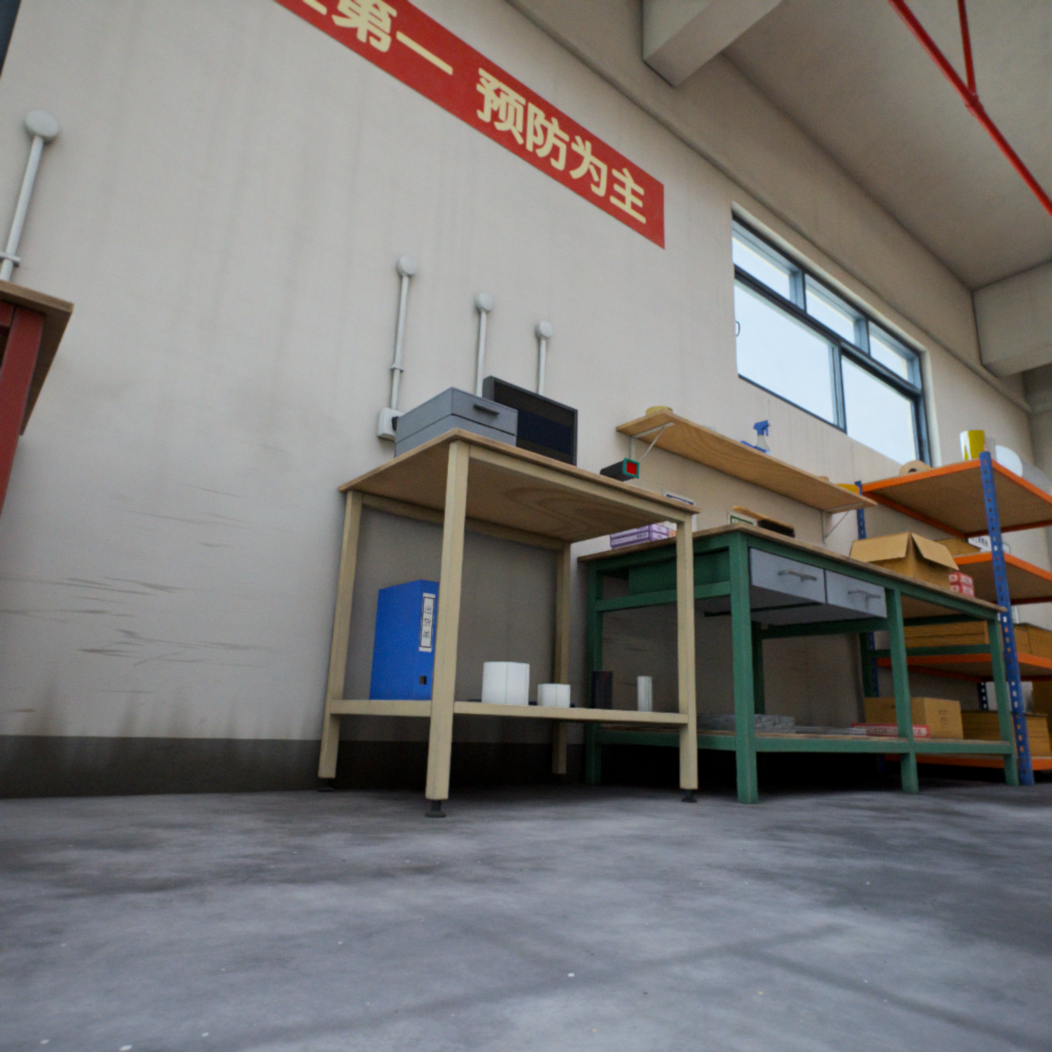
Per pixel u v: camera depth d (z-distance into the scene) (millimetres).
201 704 1813
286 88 2279
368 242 2374
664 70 3635
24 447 1670
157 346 1896
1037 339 5770
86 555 1711
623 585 2857
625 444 3012
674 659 2972
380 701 1756
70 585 1680
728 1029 497
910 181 5036
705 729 2391
